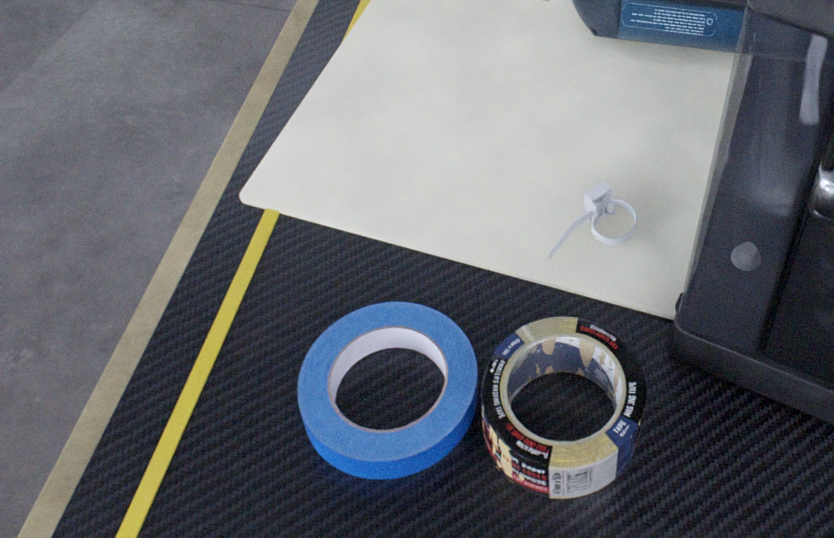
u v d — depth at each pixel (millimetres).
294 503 689
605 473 696
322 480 701
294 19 1149
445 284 813
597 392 760
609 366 735
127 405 726
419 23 1008
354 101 932
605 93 963
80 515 673
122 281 1954
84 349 1854
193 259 811
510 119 932
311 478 701
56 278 1947
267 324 778
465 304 802
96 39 2380
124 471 695
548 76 972
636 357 729
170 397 733
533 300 810
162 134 2204
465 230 845
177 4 2479
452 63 974
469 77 964
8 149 2145
